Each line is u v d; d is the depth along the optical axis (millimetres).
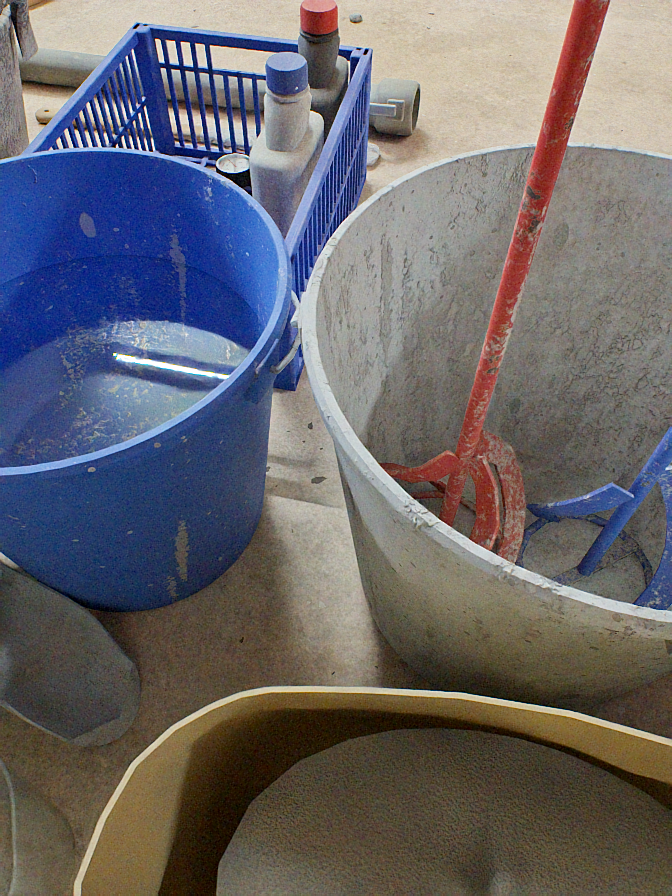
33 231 547
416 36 1203
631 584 596
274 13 1251
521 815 334
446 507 545
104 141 820
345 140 770
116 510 412
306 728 452
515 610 324
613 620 275
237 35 832
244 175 918
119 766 512
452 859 329
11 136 817
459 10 1264
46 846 481
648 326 542
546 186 312
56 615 560
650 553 611
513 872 319
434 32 1212
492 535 491
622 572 603
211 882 416
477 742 356
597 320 561
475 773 347
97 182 533
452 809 337
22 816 492
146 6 1264
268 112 669
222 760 390
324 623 578
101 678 546
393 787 345
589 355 585
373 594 509
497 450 551
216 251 543
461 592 343
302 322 373
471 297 551
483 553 289
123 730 522
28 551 456
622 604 276
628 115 1055
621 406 598
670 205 480
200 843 382
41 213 540
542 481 658
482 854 332
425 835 330
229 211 505
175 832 345
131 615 581
